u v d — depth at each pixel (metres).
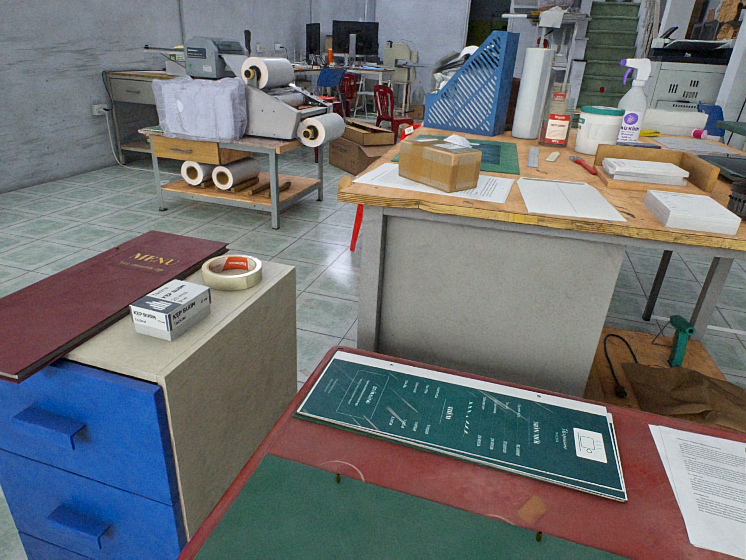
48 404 0.652
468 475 0.635
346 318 1.985
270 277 0.855
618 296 2.315
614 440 0.696
